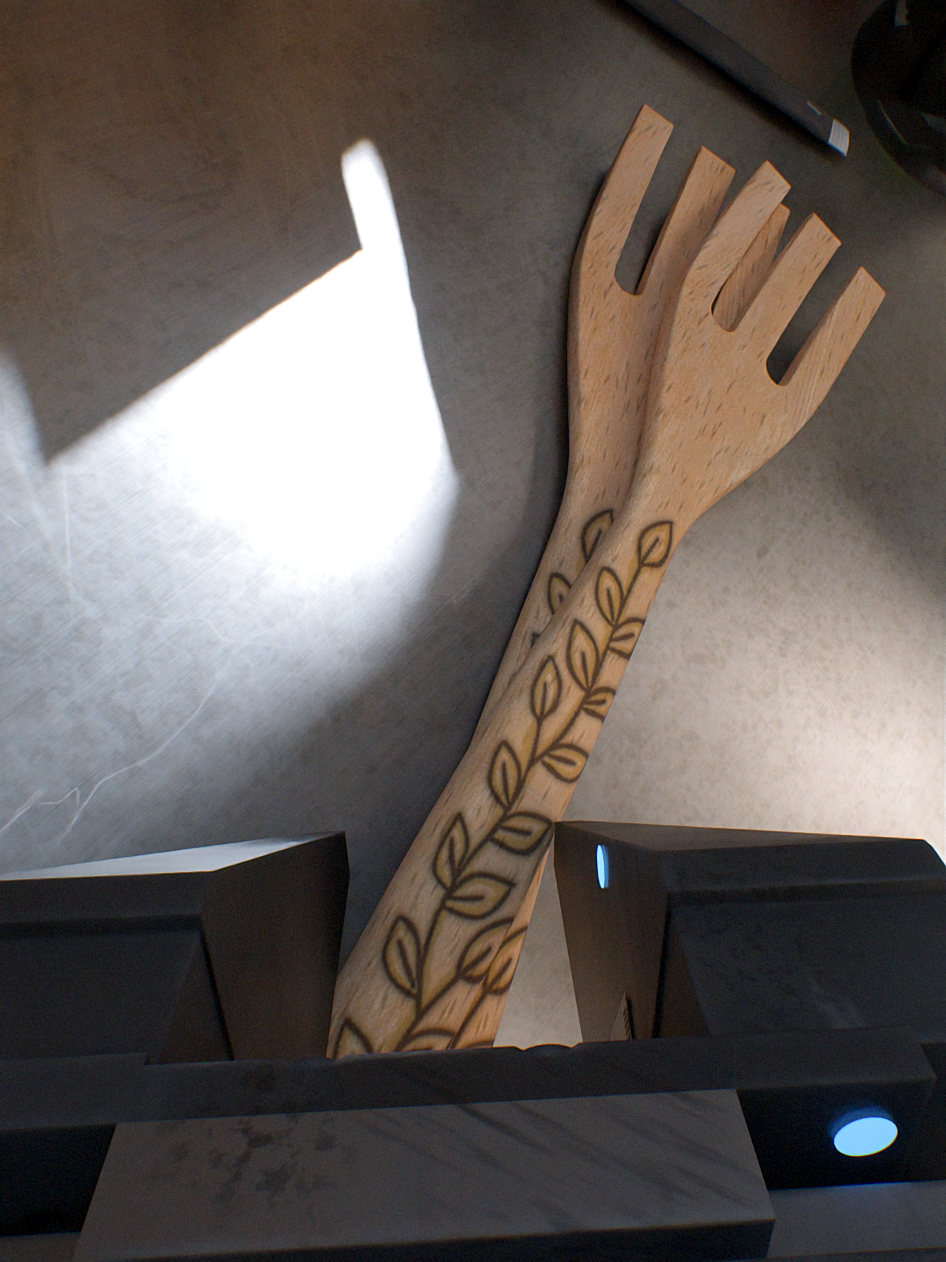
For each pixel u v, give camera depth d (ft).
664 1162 0.176
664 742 0.697
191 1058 0.234
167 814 0.541
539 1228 0.165
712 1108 0.186
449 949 0.491
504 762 0.543
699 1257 0.172
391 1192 0.171
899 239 0.980
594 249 0.765
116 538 0.568
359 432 0.656
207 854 0.343
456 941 0.495
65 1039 0.215
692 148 0.879
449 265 0.725
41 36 0.630
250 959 0.296
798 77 0.977
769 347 0.792
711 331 0.760
